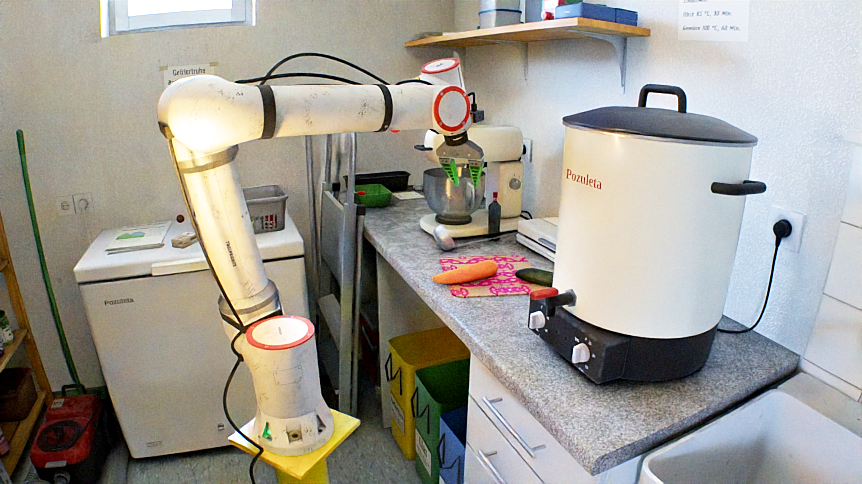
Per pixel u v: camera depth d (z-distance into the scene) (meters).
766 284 0.963
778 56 0.853
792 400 0.785
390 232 1.673
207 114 0.636
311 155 2.155
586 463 0.686
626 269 0.773
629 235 0.756
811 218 0.844
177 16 1.862
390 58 2.153
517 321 1.076
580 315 0.857
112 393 1.569
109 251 1.544
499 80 1.917
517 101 1.820
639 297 0.774
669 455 0.704
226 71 1.907
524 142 1.795
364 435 1.976
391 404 1.923
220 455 1.805
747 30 0.907
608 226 0.777
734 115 0.989
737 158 0.697
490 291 1.218
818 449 0.724
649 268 0.754
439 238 1.463
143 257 1.509
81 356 1.990
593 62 1.405
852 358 0.769
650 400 0.790
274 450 0.813
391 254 1.479
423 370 1.685
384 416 2.003
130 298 1.508
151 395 1.630
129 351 1.555
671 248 0.734
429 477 1.639
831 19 0.727
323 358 2.134
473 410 1.116
